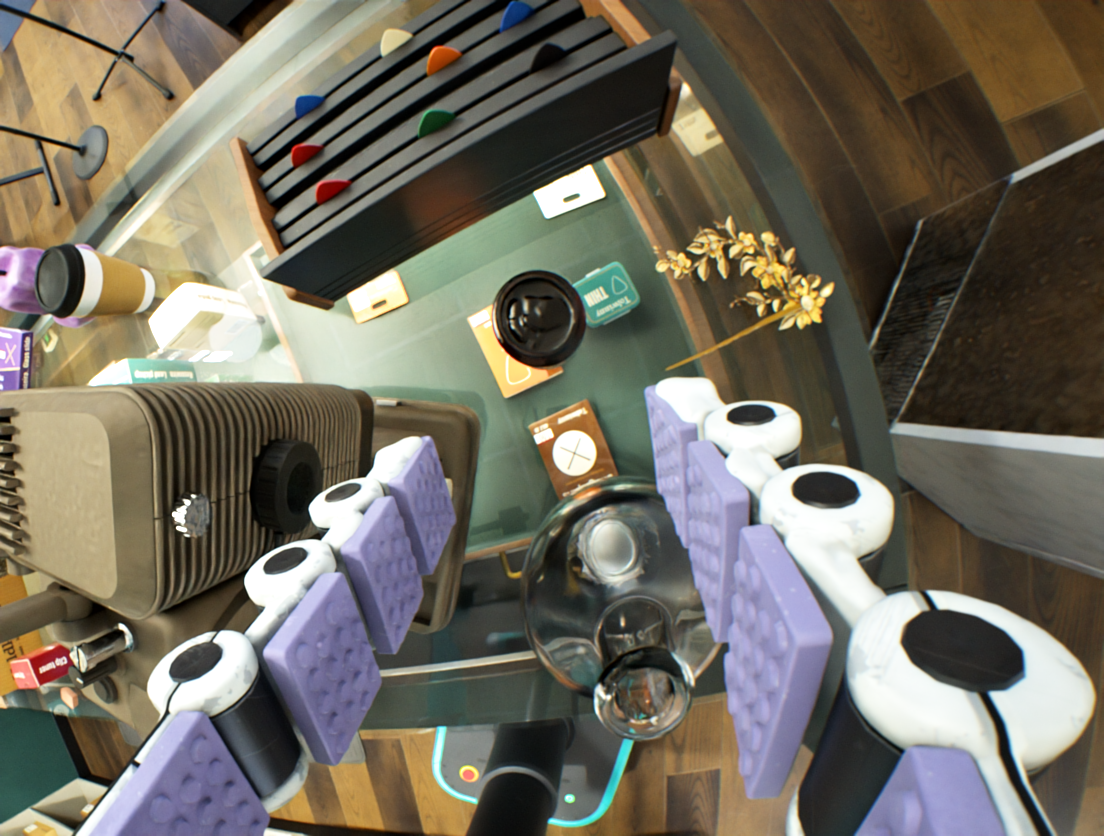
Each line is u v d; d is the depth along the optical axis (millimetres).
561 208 361
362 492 87
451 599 308
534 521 467
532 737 779
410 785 1412
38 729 2842
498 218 410
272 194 302
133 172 433
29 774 2710
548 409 432
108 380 686
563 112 142
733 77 112
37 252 433
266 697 60
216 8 1023
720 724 744
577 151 174
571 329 202
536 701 295
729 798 716
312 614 61
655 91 120
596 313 361
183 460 128
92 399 128
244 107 356
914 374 276
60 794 2782
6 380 631
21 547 164
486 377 469
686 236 629
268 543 171
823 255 114
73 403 133
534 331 215
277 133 296
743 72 396
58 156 1869
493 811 653
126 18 1412
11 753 2676
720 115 129
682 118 534
